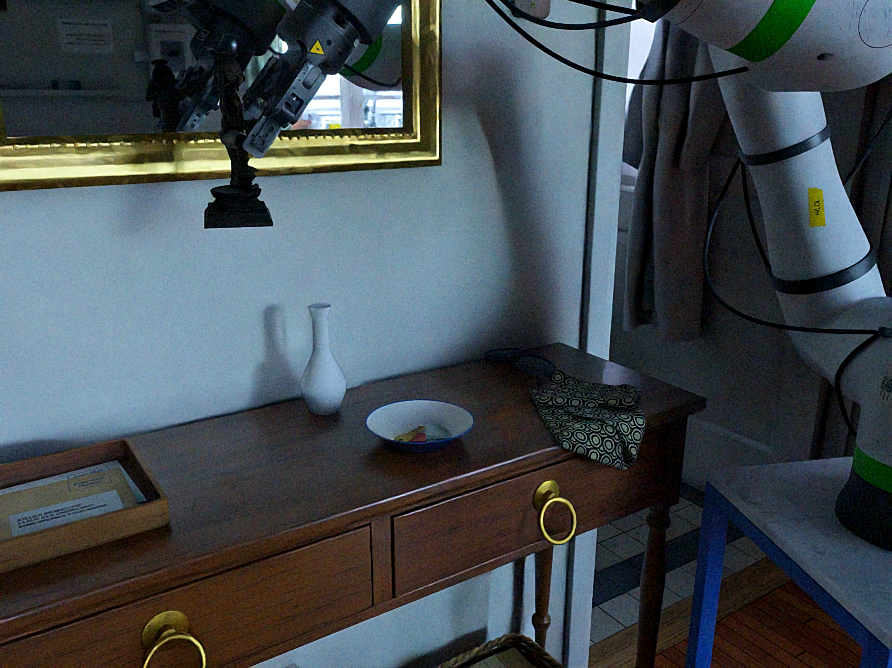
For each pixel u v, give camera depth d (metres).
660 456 1.064
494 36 1.107
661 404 1.041
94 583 0.660
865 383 0.900
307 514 0.769
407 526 0.845
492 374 1.151
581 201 1.277
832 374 0.971
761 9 0.691
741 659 1.724
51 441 0.911
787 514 0.958
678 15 0.721
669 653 1.742
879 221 1.888
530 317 1.278
